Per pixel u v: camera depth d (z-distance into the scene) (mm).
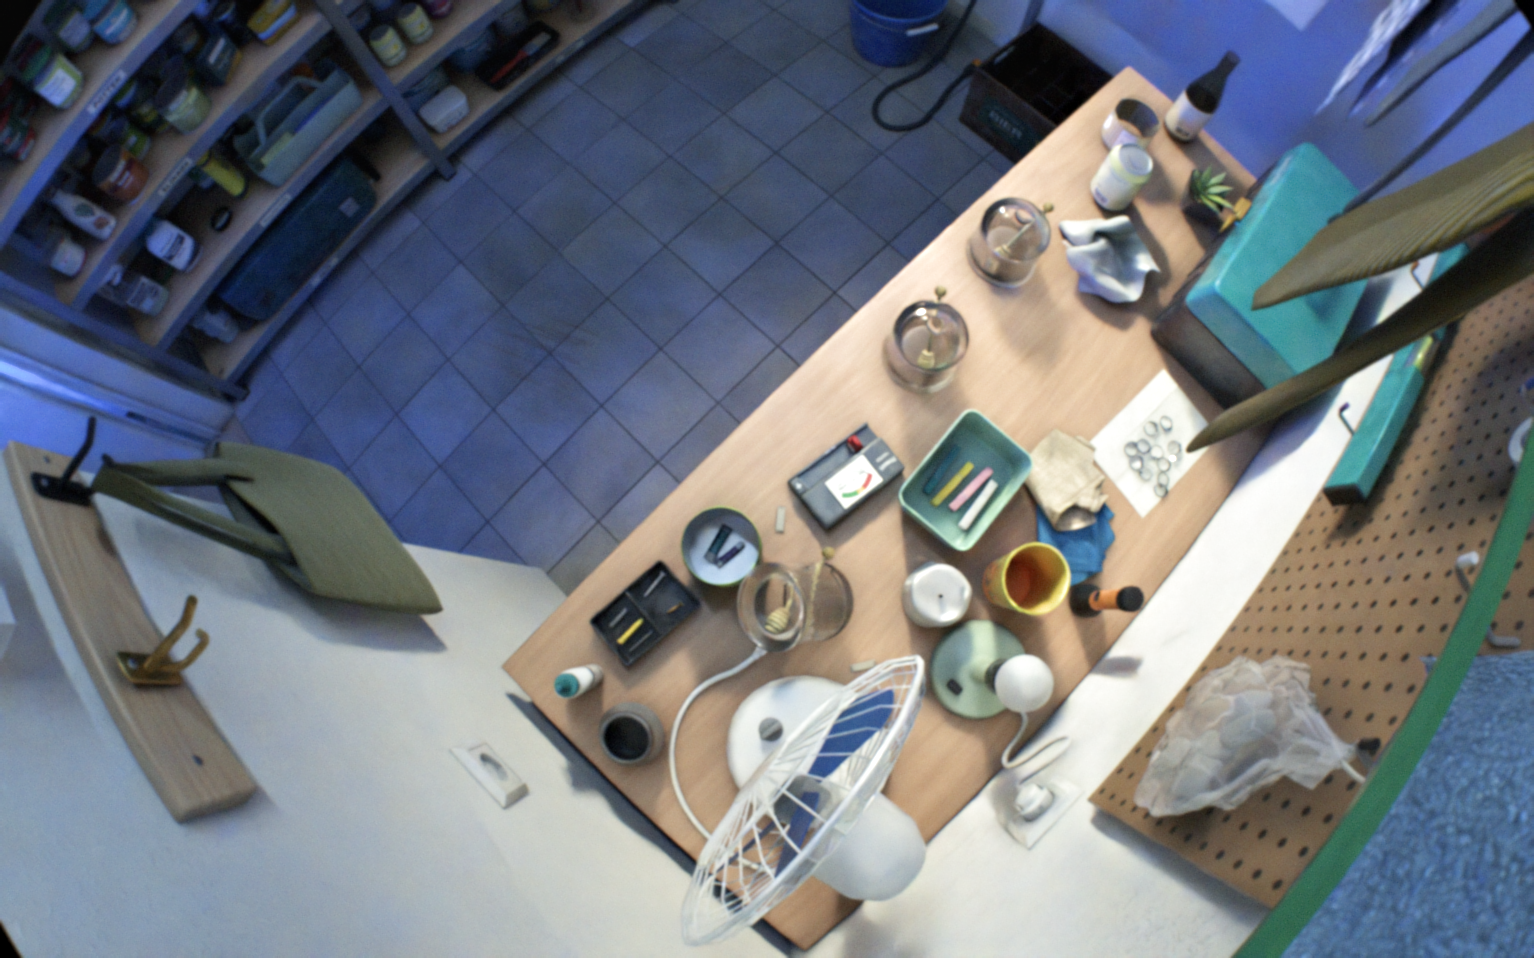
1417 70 196
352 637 735
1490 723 139
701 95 2029
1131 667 862
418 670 817
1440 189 105
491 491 1875
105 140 1076
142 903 250
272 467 746
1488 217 81
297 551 641
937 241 1045
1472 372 505
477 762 731
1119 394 1013
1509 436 398
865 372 1019
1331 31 1122
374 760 586
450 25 1577
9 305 980
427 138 1795
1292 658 523
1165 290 1035
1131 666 865
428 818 584
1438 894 118
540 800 803
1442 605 378
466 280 1956
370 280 1964
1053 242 1045
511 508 1868
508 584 1473
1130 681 833
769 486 999
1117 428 1005
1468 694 157
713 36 2063
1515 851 101
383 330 1941
